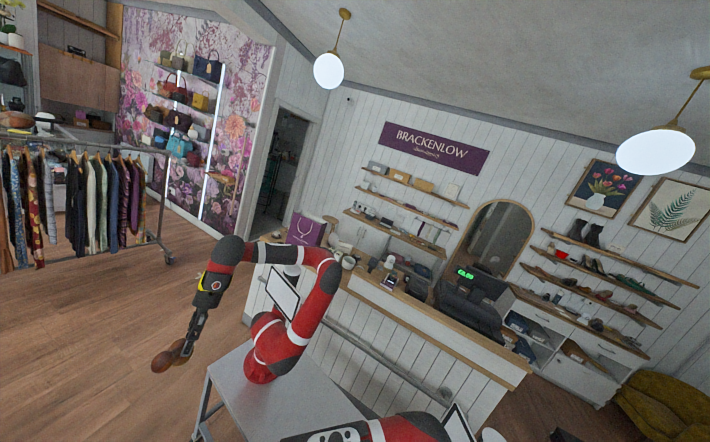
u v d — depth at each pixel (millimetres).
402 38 1677
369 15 1540
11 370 1181
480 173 2755
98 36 3315
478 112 2637
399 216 3210
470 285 1466
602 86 1427
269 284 1024
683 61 1052
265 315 941
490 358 1138
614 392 2210
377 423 448
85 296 1669
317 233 1559
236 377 997
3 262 1378
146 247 2356
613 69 1253
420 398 1335
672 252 2187
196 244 2678
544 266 2611
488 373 1151
